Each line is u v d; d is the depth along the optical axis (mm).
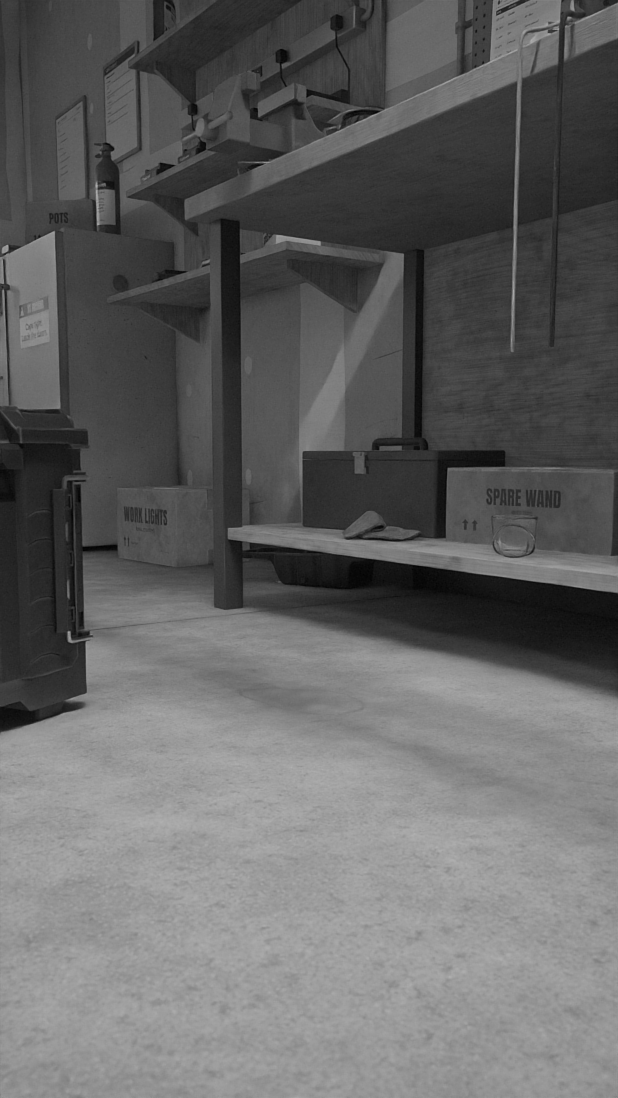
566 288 2097
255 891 792
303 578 2578
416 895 785
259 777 1068
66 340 3411
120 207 3956
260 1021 613
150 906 767
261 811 967
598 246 2025
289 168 1811
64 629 1292
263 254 2552
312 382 2951
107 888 799
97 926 736
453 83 1458
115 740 1207
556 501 1654
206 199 2063
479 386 2322
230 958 688
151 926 735
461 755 1145
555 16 2112
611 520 1575
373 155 1680
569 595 2194
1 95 4696
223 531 2189
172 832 915
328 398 2890
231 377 2166
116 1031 604
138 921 743
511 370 2237
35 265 3517
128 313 3523
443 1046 588
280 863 845
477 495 1787
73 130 4252
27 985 656
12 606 1234
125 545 3285
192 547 3070
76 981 660
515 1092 548
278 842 890
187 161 3008
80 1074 564
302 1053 581
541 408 2172
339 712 1334
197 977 664
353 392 2792
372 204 2006
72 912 758
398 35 2553
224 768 1098
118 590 2526
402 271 2591
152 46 3186
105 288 3466
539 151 1664
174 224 3598
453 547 1736
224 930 728
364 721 1289
